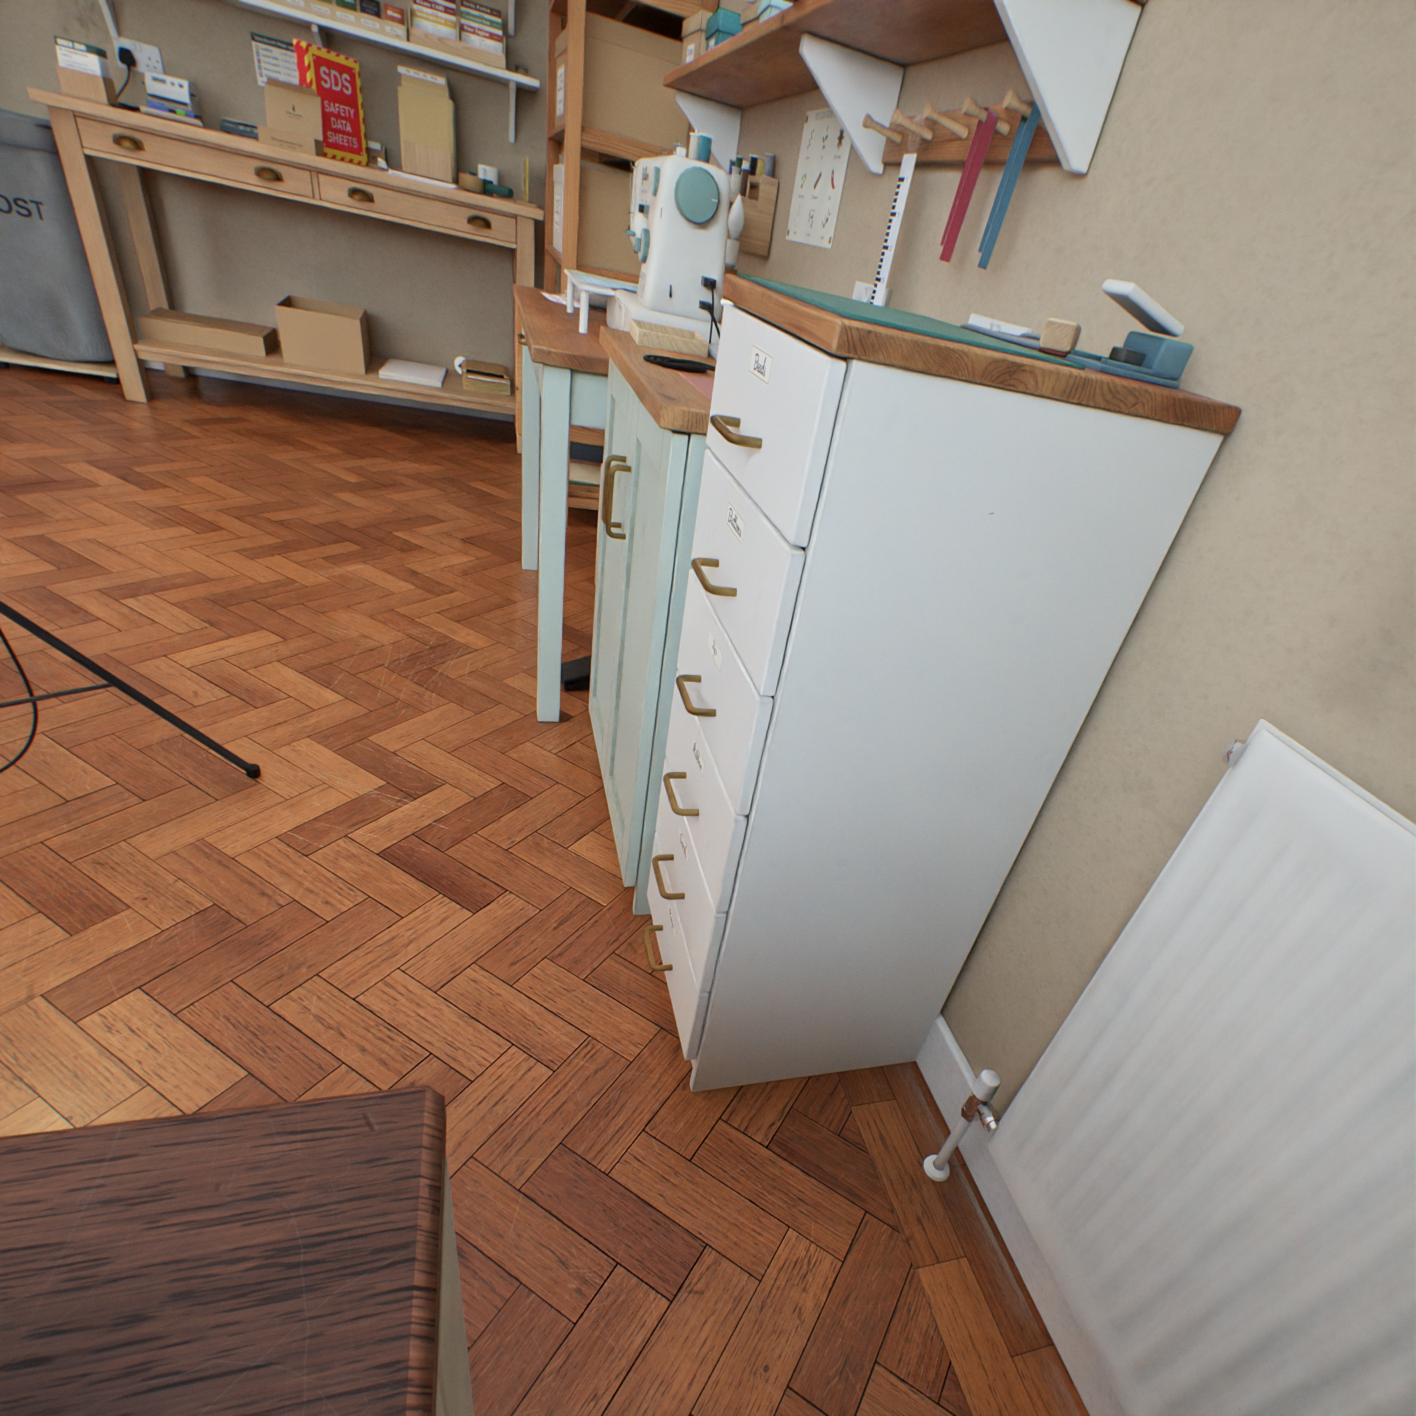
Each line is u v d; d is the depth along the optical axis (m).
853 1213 1.002
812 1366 0.855
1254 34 0.665
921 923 0.999
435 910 1.271
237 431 3.001
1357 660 0.596
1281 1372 0.594
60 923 1.113
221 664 1.715
